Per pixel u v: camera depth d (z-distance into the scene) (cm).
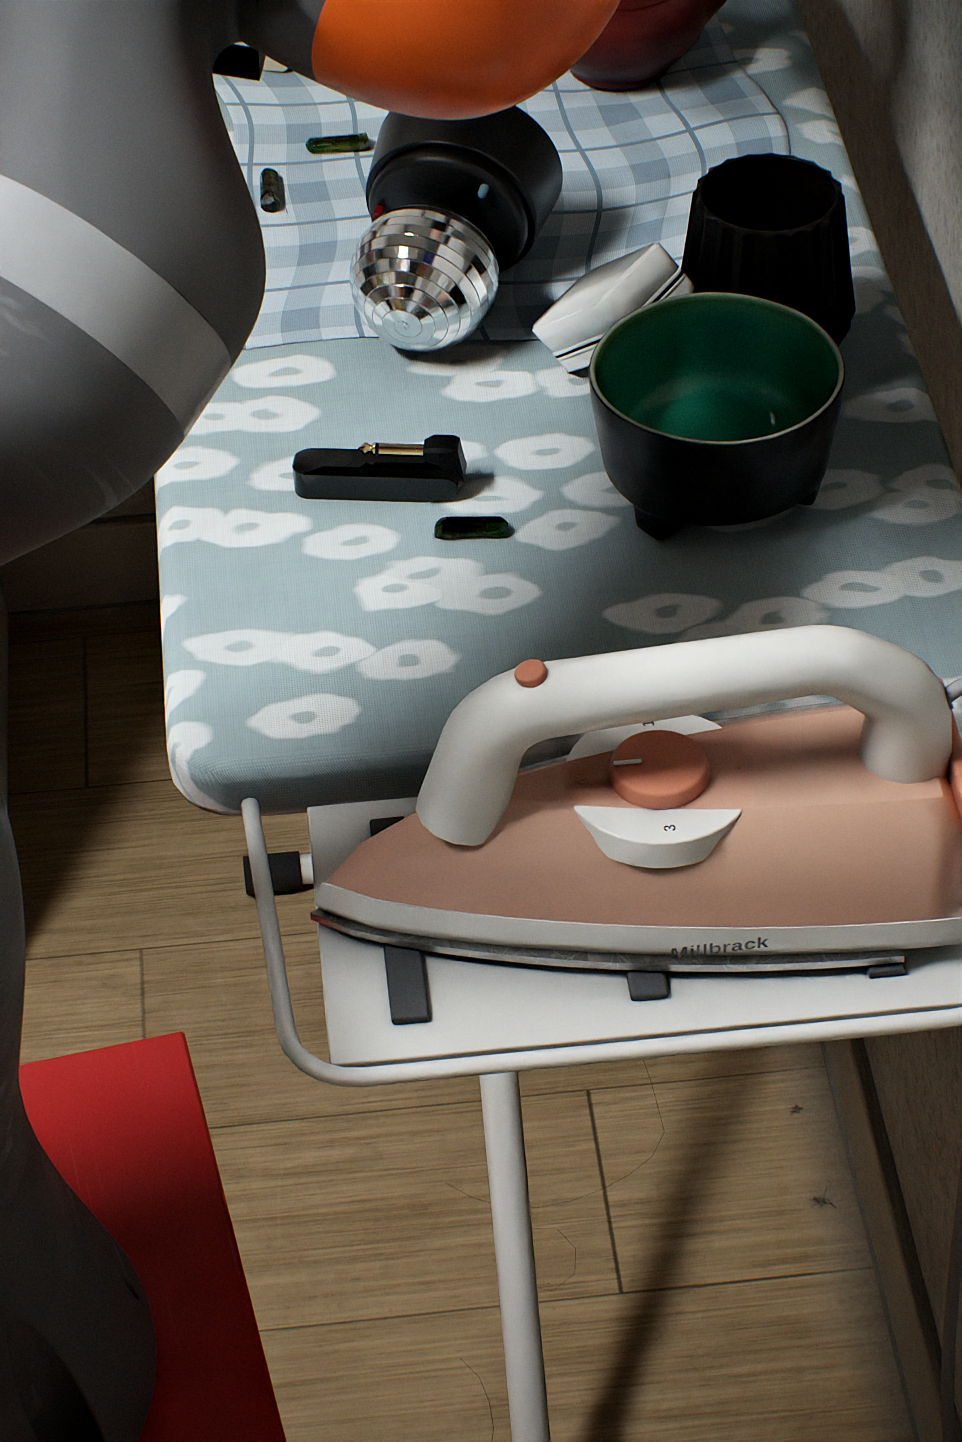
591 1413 220.3
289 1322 226.6
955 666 145.2
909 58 182.6
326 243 170.8
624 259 158.4
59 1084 150.8
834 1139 237.1
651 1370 222.7
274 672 146.3
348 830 141.6
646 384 155.8
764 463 147.0
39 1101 150.1
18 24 114.9
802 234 153.6
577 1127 238.7
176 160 114.1
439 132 161.8
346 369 162.8
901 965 134.2
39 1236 129.1
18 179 112.3
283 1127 239.6
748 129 177.3
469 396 160.8
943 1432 170.1
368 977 135.2
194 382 115.8
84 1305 132.7
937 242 179.8
